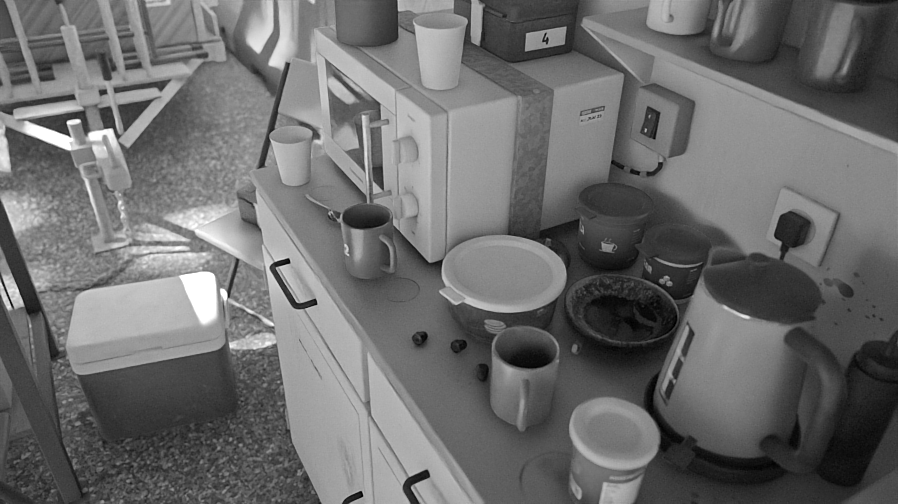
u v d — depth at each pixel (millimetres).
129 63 3107
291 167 1352
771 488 808
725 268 779
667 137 1098
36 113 2716
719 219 1100
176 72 3098
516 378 833
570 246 1215
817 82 778
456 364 969
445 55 1042
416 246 1169
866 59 751
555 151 1152
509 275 1019
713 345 762
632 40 945
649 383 911
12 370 1538
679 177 1150
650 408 881
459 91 1073
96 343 1777
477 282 1004
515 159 1106
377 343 1003
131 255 2671
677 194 1164
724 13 816
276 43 3914
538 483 809
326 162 1465
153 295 1937
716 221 1106
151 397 1909
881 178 862
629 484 734
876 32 735
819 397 694
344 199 1339
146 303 1908
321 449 1529
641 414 755
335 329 1159
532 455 841
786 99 769
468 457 838
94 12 3124
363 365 1083
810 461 727
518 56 1172
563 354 988
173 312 1877
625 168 1233
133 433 1959
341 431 1311
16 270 2038
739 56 857
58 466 1715
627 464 704
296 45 3688
